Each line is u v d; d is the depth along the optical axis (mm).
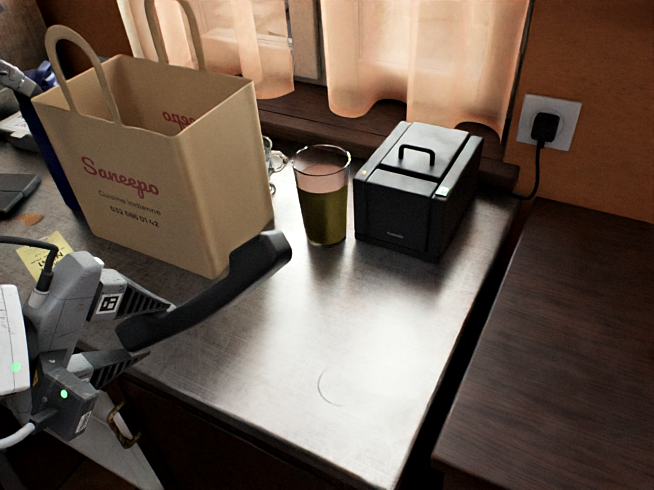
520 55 946
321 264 828
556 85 800
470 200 899
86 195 841
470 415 621
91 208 860
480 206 914
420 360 683
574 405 623
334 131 1032
